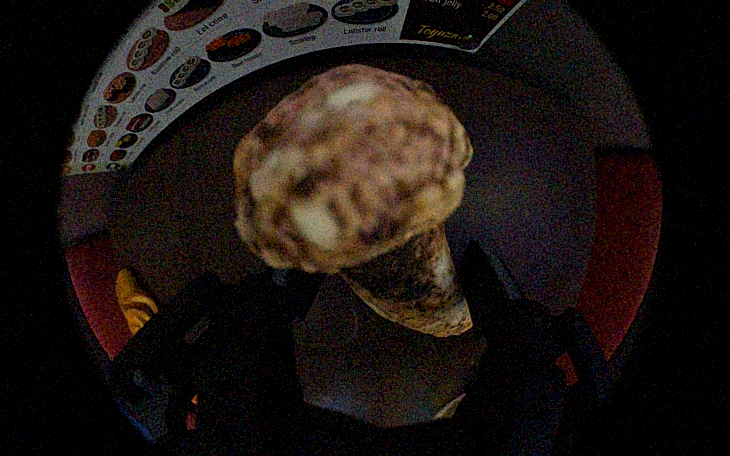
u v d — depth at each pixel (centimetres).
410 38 6.0
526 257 10.1
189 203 9.1
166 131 8.6
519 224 9.6
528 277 10.4
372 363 11.5
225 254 9.8
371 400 12.9
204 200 9.1
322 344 11.0
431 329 7.0
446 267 5.3
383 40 6.3
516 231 9.7
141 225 9.3
